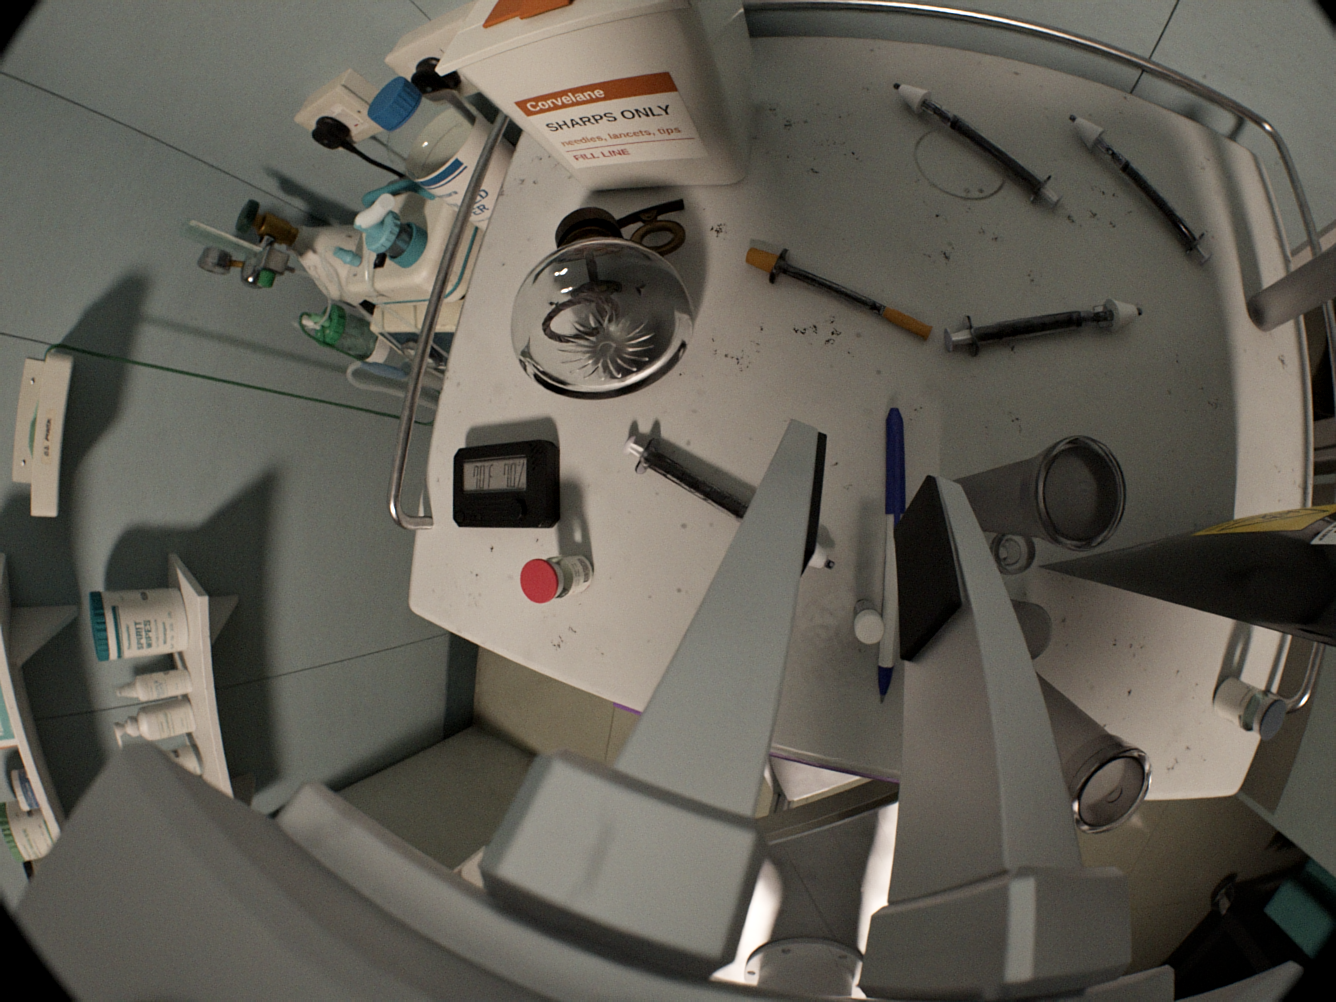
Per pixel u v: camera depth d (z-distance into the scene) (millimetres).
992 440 209
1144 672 168
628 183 272
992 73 207
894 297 228
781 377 245
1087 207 190
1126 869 721
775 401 246
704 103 185
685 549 256
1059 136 194
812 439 80
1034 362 202
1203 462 163
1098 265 189
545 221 303
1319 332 569
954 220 218
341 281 633
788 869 322
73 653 323
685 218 269
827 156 243
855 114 238
